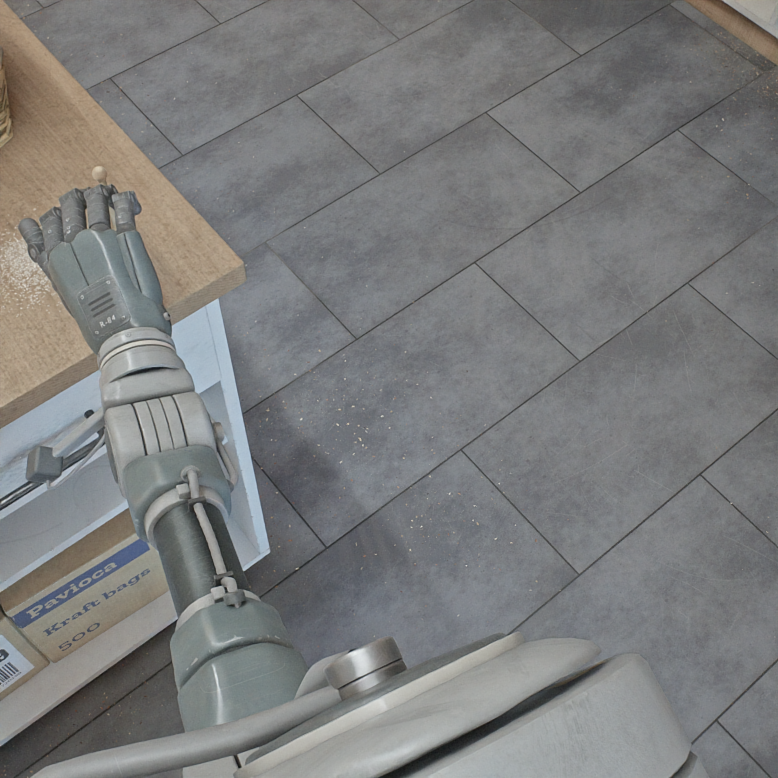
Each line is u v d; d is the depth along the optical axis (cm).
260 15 237.5
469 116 221.6
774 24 222.4
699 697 156.6
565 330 192.2
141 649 158.6
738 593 165.6
